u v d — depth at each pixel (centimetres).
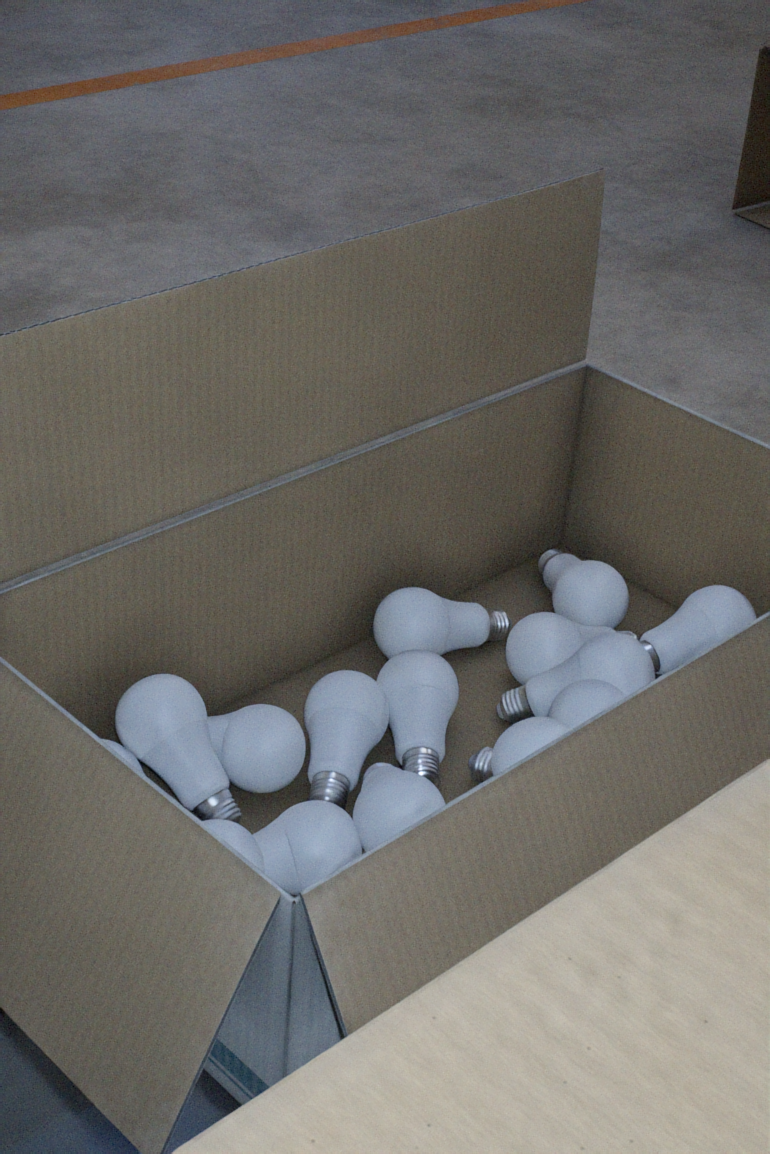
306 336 109.1
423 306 116.3
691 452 128.4
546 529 139.6
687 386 236.2
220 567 112.2
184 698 106.1
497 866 86.1
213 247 270.7
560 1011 29.3
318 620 122.6
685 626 122.2
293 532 116.1
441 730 113.6
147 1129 81.9
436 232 114.1
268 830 101.3
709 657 98.1
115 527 103.8
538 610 133.0
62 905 87.5
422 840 83.0
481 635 125.9
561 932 31.0
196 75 350.4
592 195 125.1
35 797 89.8
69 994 86.3
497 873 86.1
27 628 101.9
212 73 352.2
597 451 135.5
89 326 96.1
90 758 87.6
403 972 81.7
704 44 392.1
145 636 109.9
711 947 30.9
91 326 96.2
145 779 85.1
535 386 129.3
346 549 121.2
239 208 286.2
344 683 112.5
